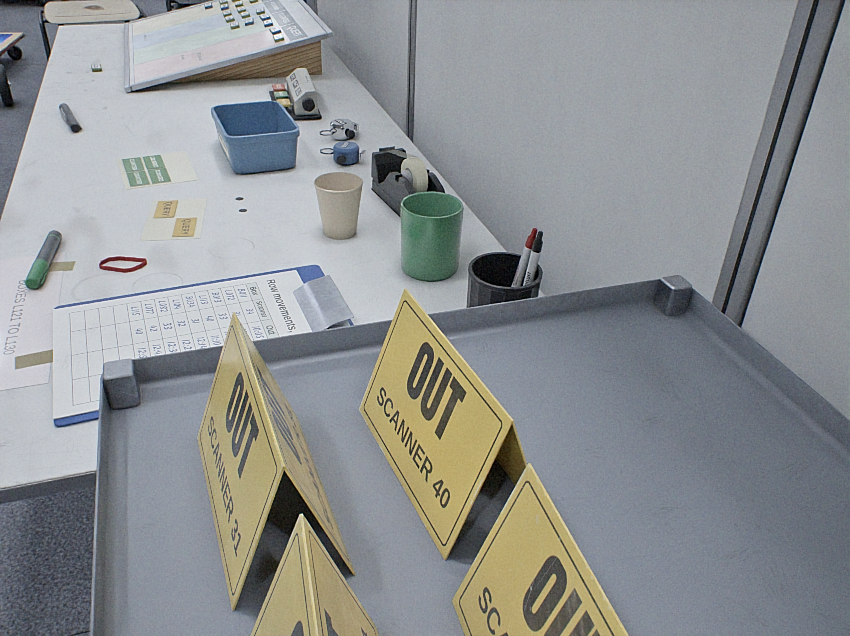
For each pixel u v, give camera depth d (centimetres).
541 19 100.6
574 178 98.4
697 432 55.3
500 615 38.2
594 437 54.5
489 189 126.2
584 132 94.3
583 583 33.0
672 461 52.7
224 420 47.5
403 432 50.4
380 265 102.9
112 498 48.1
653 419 56.4
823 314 62.3
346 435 53.8
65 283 96.3
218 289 95.4
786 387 58.4
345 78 176.3
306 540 33.7
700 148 73.9
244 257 103.5
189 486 49.3
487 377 60.0
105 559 43.7
